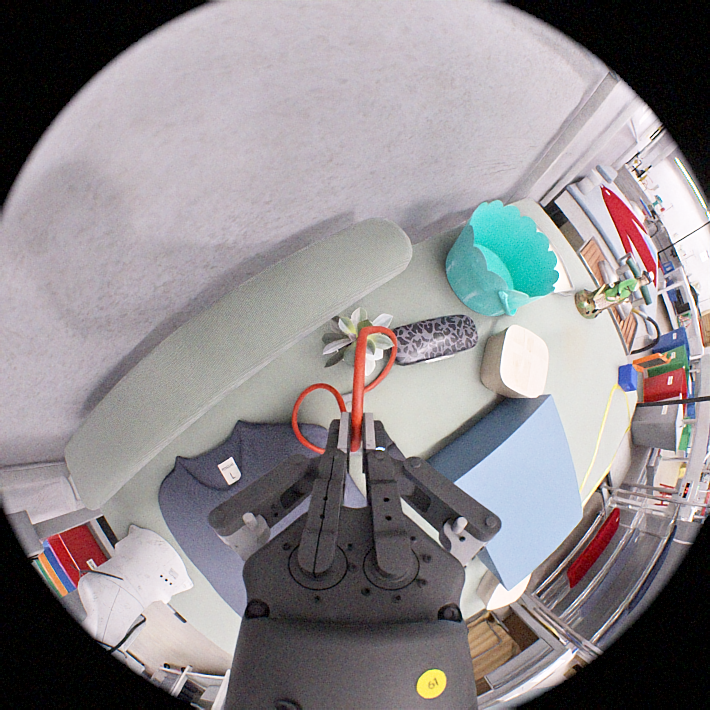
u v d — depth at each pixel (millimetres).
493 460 243
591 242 509
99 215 84
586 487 352
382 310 382
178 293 229
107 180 69
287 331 203
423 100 151
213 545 257
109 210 89
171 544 276
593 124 211
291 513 293
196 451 320
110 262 124
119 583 114
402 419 355
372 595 52
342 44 67
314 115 133
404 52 84
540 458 247
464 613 285
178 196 131
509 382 314
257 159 150
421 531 76
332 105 129
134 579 147
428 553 66
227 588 237
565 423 374
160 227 143
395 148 217
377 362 367
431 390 365
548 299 420
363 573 60
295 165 180
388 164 242
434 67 104
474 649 616
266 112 109
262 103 99
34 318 72
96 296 133
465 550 69
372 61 91
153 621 618
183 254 189
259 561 60
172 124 72
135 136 59
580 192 565
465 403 366
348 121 154
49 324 93
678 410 673
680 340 950
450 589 51
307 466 108
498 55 77
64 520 163
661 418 863
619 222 582
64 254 75
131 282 162
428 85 129
